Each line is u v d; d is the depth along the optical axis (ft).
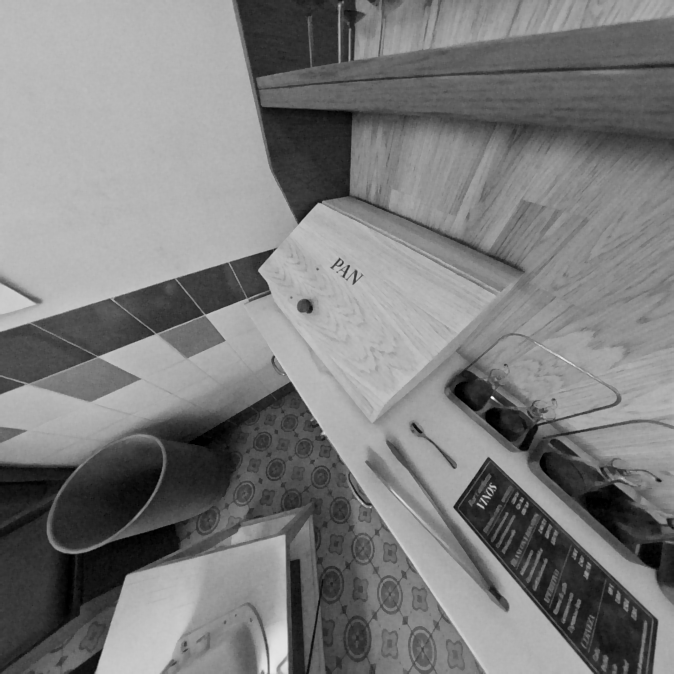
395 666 2.276
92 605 1.890
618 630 0.829
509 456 1.291
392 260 1.234
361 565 2.832
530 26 0.711
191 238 1.533
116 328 1.604
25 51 0.752
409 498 1.134
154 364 2.031
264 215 1.754
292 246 1.694
